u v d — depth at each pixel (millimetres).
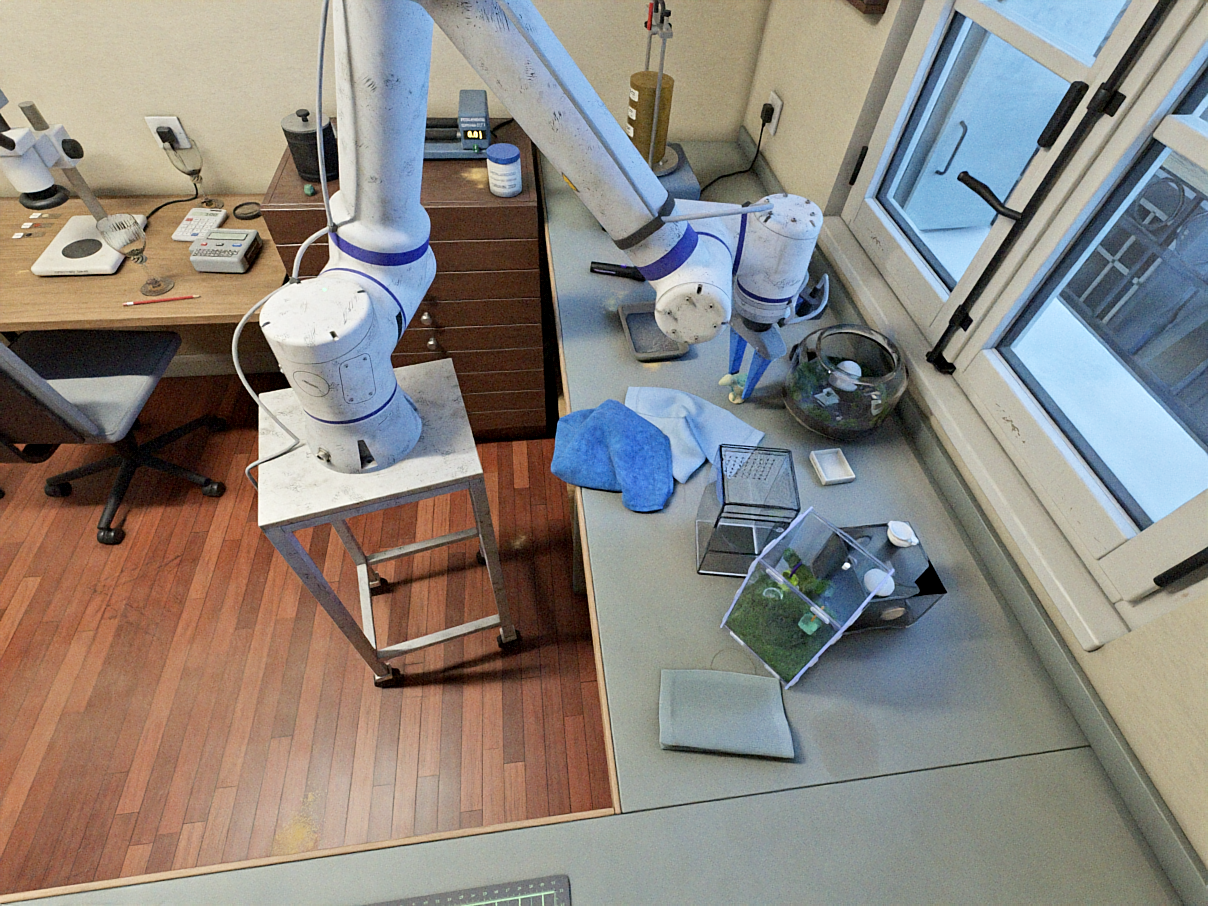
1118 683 752
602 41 1622
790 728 774
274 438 1068
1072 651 815
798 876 674
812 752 757
